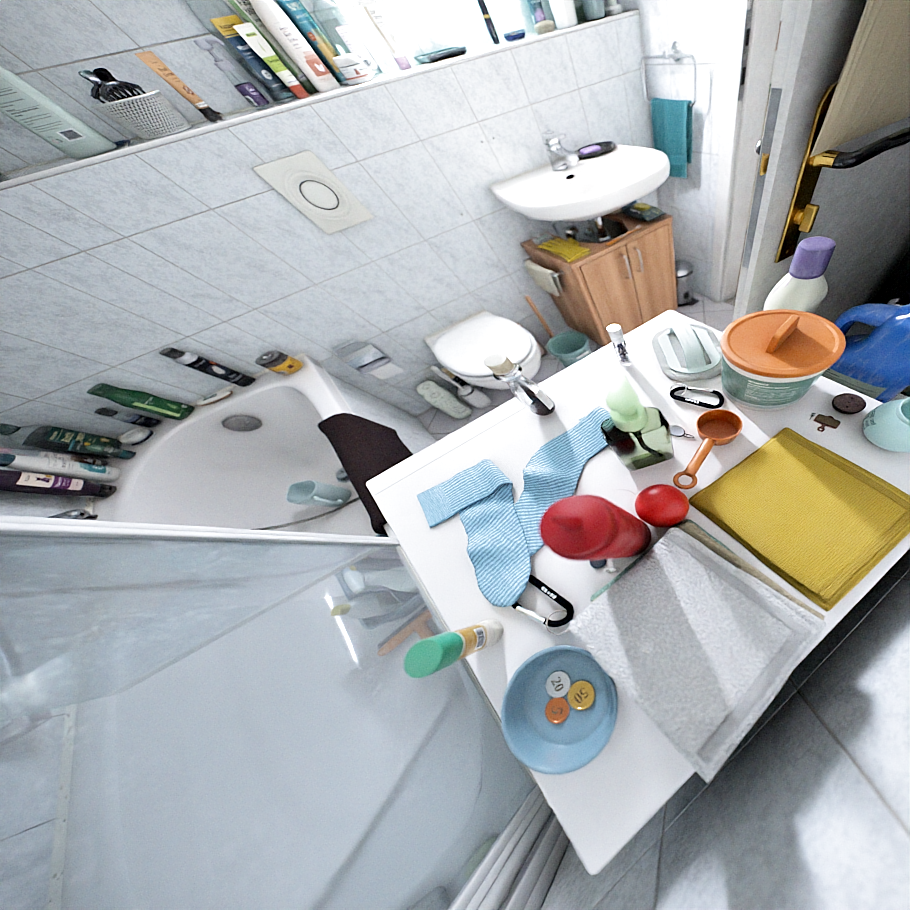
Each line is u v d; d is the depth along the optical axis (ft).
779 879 0.613
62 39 2.079
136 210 2.424
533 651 0.995
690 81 3.497
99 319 2.686
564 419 1.496
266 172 2.623
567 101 3.497
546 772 0.779
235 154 2.504
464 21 2.982
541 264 4.379
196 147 2.384
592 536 0.622
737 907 0.623
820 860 0.591
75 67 2.160
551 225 4.239
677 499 1.061
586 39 3.228
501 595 1.073
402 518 1.311
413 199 3.323
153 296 2.768
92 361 2.827
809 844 0.629
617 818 0.779
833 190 1.550
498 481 1.292
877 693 0.834
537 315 4.985
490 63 2.958
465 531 1.237
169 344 3.033
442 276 4.013
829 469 1.167
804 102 1.099
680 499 1.067
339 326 3.744
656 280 4.850
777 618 0.804
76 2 2.029
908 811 0.558
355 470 2.616
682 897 0.726
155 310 2.831
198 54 2.370
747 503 1.135
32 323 2.509
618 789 0.806
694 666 0.773
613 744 0.854
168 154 2.338
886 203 1.916
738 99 3.304
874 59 1.008
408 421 4.769
